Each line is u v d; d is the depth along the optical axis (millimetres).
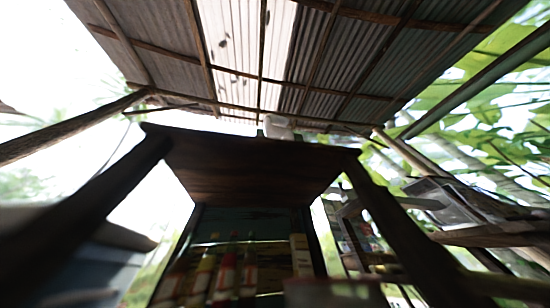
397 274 490
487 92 2328
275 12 1228
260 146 444
